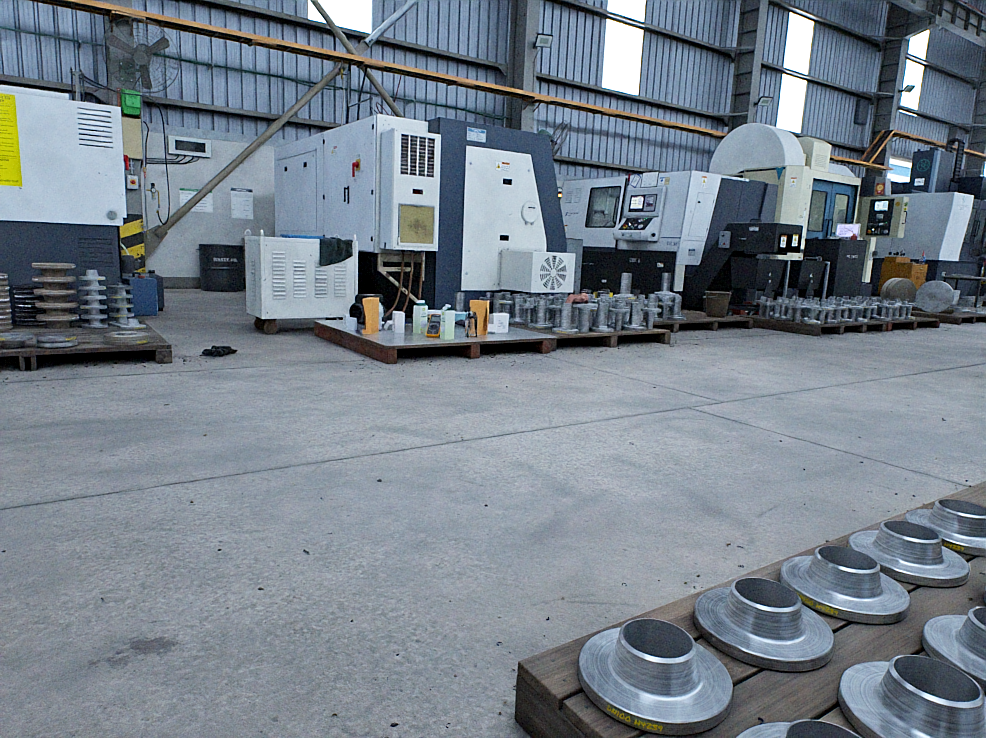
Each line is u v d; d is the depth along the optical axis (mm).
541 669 1034
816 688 1018
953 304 13209
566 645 1100
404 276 6551
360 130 5883
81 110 4462
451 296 6108
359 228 6043
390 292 6841
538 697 1012
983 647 1066
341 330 4749
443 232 5944
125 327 4366
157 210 8234
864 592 1244
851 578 1248
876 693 969
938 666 974
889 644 1144
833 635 1121
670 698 942
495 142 6081
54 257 4532
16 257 4415
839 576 1258
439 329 4597
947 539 1536
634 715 909
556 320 5525
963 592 1339
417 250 6058
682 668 951
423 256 5862
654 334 5731
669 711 916
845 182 11375
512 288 6193
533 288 5969
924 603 1289
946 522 1579
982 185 15773
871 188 11503
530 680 1026
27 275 4466
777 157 10905
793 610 1101
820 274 8542
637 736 910
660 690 944
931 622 1175
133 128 7937
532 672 1026
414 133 5531
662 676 945
